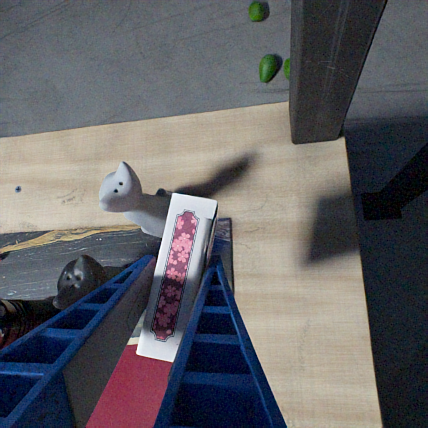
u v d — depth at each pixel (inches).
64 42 53.53
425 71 40.94
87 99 50.02
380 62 42.34
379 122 40.63
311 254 12.29
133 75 49.37
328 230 12.37
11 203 15.40
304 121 11.42
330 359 11.39
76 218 14.55
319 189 12.77
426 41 41.78
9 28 56.58
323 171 12.90
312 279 12.09
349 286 11.80
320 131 12.18
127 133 15.03
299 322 11.85
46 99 51.57
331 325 11.63
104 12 53.32
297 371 11.51
